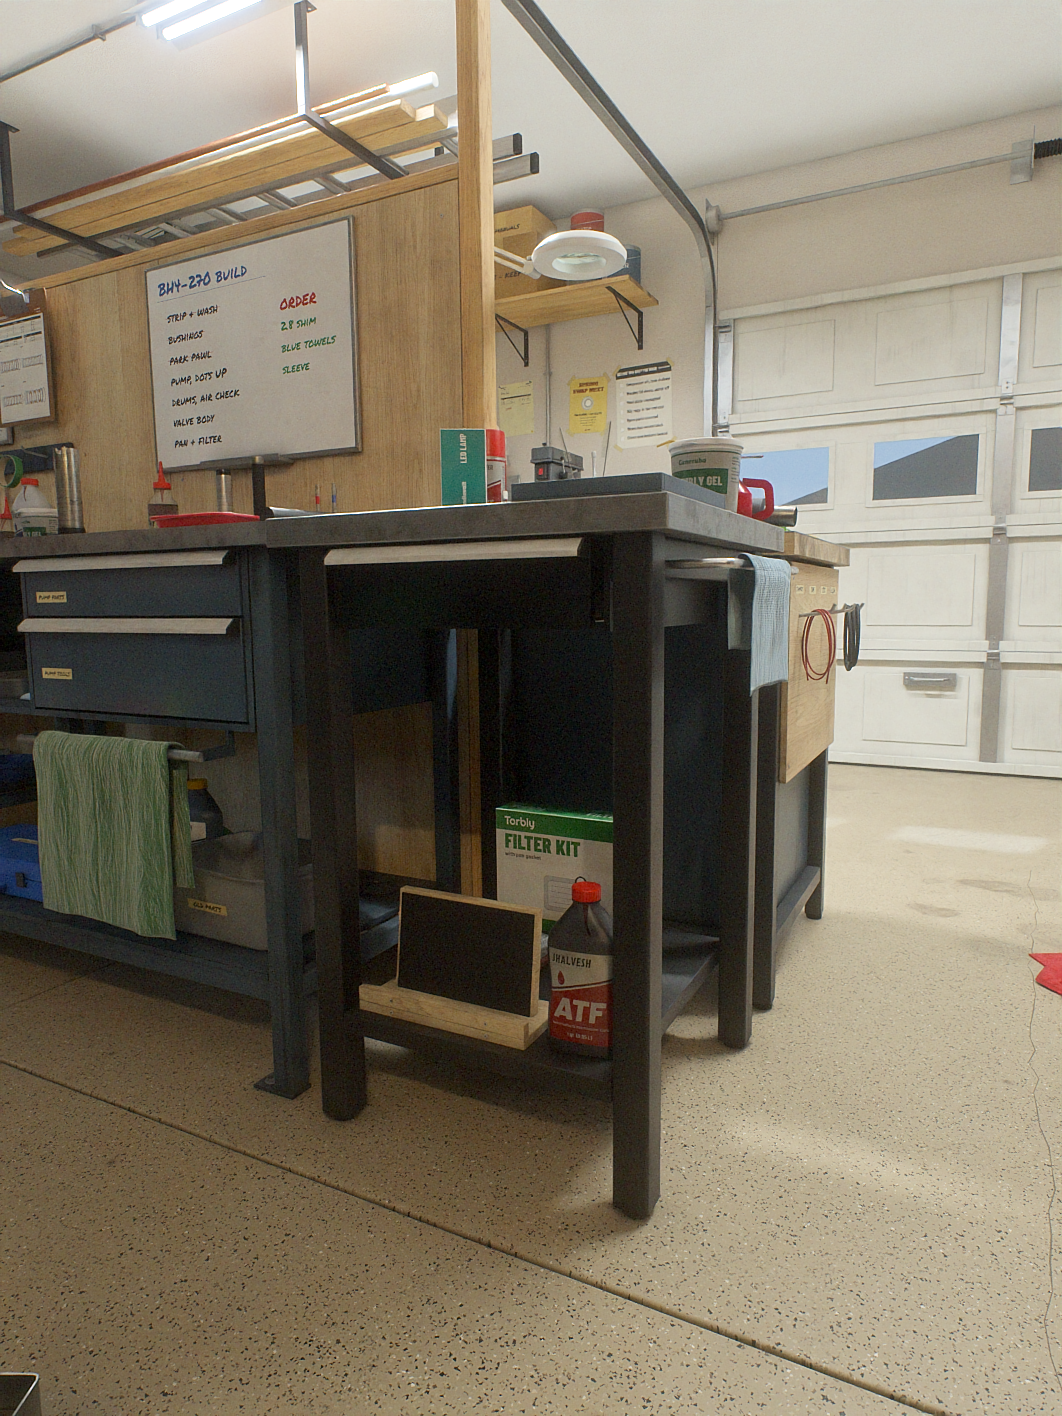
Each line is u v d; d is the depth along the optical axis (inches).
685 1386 34.72
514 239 167.46
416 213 68.57
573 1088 44.70
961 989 69.66
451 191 66.97
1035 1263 40.95
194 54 124.89
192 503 83.06
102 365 86.56
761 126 145.36
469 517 42.39
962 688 154.38
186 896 61.01
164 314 81.23
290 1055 54.84
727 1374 35.24
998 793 139.09
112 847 55.82
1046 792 139.47
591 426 181.81
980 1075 57.10
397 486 72.23
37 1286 40.15
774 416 162.66
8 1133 51.84
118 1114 53.66
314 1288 39.88
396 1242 42.70
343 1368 35.69
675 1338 36.99
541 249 66.88
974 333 147.49
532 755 74.93
